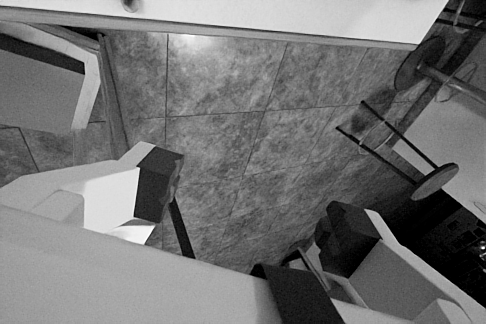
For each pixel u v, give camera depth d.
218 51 1.210
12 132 1.093
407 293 0.062
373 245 0.071
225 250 2.928
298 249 3.852
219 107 1.447
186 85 1.267
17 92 0.777
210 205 2.129
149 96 1.229
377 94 1.976
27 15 0.208
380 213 4.592
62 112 0.872
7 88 0.760
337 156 2.422
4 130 1.074
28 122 0.851
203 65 1.229
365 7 0.335
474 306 0.054
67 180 0.053
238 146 1.748
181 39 1.104
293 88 1.574
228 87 1.376
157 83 1.200
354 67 1.661
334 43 0.355
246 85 1.415
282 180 2.322
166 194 0.070
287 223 3.113
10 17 0.205
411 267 0.062
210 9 0.261
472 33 1.886
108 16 0.232
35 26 0.773
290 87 1.558
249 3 0.272
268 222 2.860
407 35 0.403
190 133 1.495
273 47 1.315
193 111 1.394
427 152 2.275
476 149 1.965
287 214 2.918
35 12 0.209
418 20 0.390
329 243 0.079
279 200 2.583
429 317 0.053
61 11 0.216
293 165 2.215
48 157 1.241
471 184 2.024
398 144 2.496
